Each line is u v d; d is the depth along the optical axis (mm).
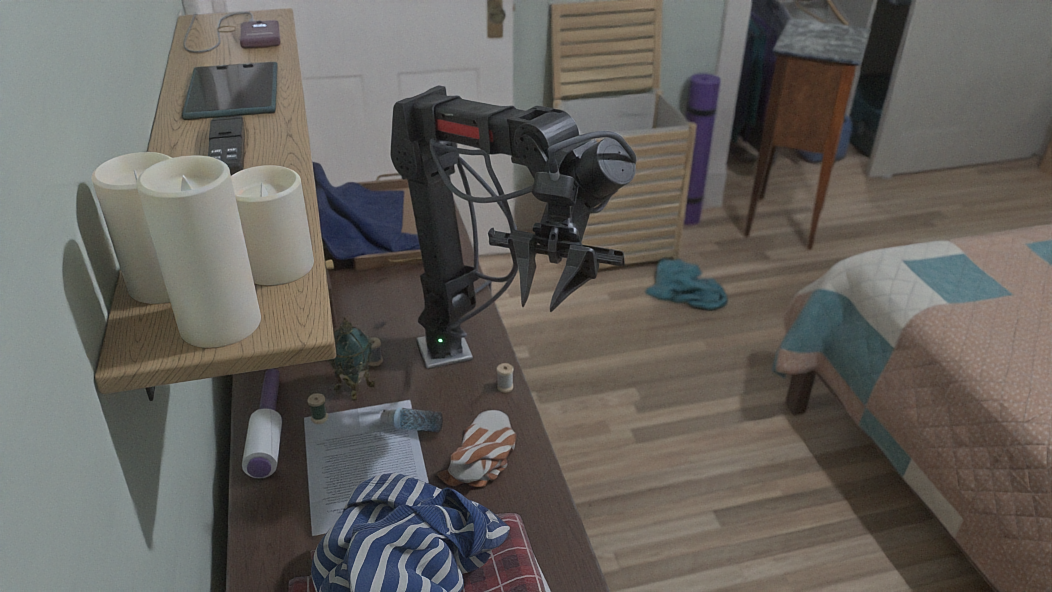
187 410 1141
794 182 3830
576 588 1084
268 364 784
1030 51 3688
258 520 1170
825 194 3565
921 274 2157
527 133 1065
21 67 680
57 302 684
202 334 770
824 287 2308
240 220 822
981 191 3772
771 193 3744
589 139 965
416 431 1312
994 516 1807
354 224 1749
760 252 3347
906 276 2142
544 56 3085
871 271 2192
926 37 3498
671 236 3194
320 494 1208
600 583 1090
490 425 1318
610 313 3011
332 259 1709
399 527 917
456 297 1374
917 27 3460
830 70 2969
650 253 3204
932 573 2126
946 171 3929
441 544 912
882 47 4305
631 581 2102
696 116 3245
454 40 2793
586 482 2364
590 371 2752
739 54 3264
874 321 2157
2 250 586
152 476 905
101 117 911
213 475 1263
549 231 1046
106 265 845
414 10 2714
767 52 3723
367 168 3003
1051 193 3761
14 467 554
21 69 679
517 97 3149
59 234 714
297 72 1345
